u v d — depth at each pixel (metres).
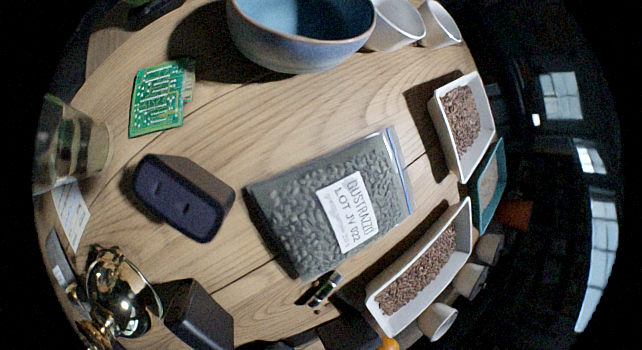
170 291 0.118
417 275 0.234
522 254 1.058
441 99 0.229
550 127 2.242
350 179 0.155
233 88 0.136
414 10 0.133
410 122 0.217
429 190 0.241
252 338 0.156
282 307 0.169
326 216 0.147
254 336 0.157
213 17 0.112
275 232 0.147
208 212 0.084
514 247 1.432
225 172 0.141
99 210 0.079
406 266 0.188
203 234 0.083
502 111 2.745
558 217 0.891
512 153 2.459
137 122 0.094
